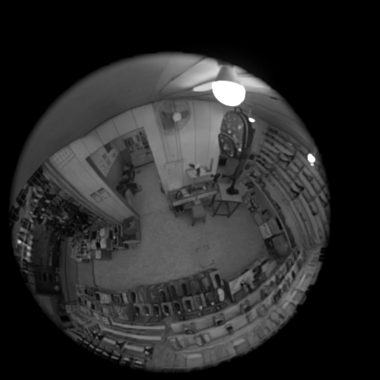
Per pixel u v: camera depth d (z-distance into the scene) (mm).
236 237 1769
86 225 1560
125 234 2140
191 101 481
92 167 908
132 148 3330
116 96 130
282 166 686
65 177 744
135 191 3146
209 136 944
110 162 2423
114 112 370
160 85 142
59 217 997
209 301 962
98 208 1658
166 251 1948
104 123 497
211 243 1850
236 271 1381
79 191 1104
